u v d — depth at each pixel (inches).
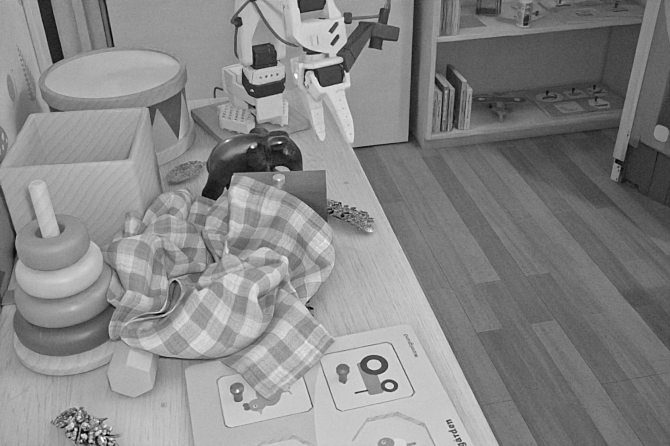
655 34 76.98
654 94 79.40
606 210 82.88
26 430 24.69
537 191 86.61
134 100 37.33
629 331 66.08
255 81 39.11
